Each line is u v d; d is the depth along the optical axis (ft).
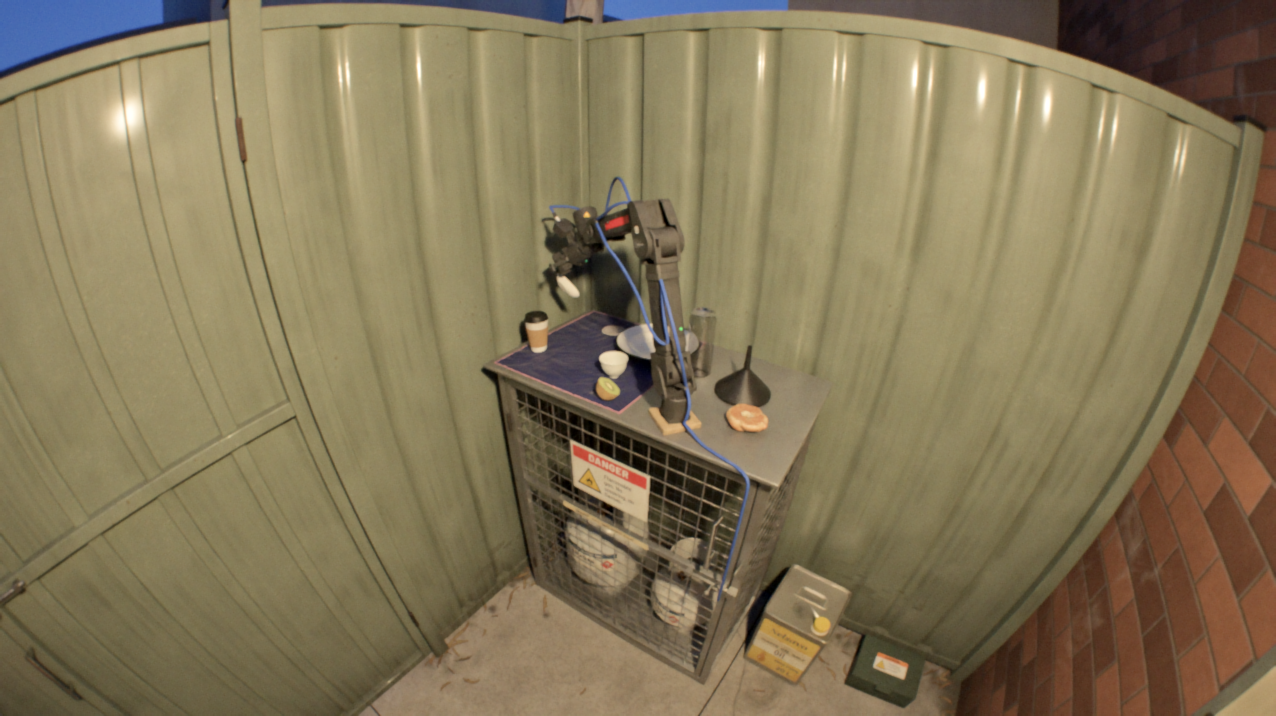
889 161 2.850
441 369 3.971
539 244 4.526
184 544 2.271
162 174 1.624
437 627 4.742
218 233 2.047
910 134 2.659
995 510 3.388
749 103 3.254
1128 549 2.144
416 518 4.185
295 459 2.955
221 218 2.030
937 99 2.454
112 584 1.789
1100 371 2.433
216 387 2.282
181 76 1.467
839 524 4.556
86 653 1.562
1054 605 2.979
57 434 1.422
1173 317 1.827
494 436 4.793
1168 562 1.601
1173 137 1.381
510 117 3.558
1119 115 1.589
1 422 1.084
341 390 3.163
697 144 3.758
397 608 4.132
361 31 2.231
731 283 4.143
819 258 3.614
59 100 0.928
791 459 2.973
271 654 3.017
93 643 1.599
